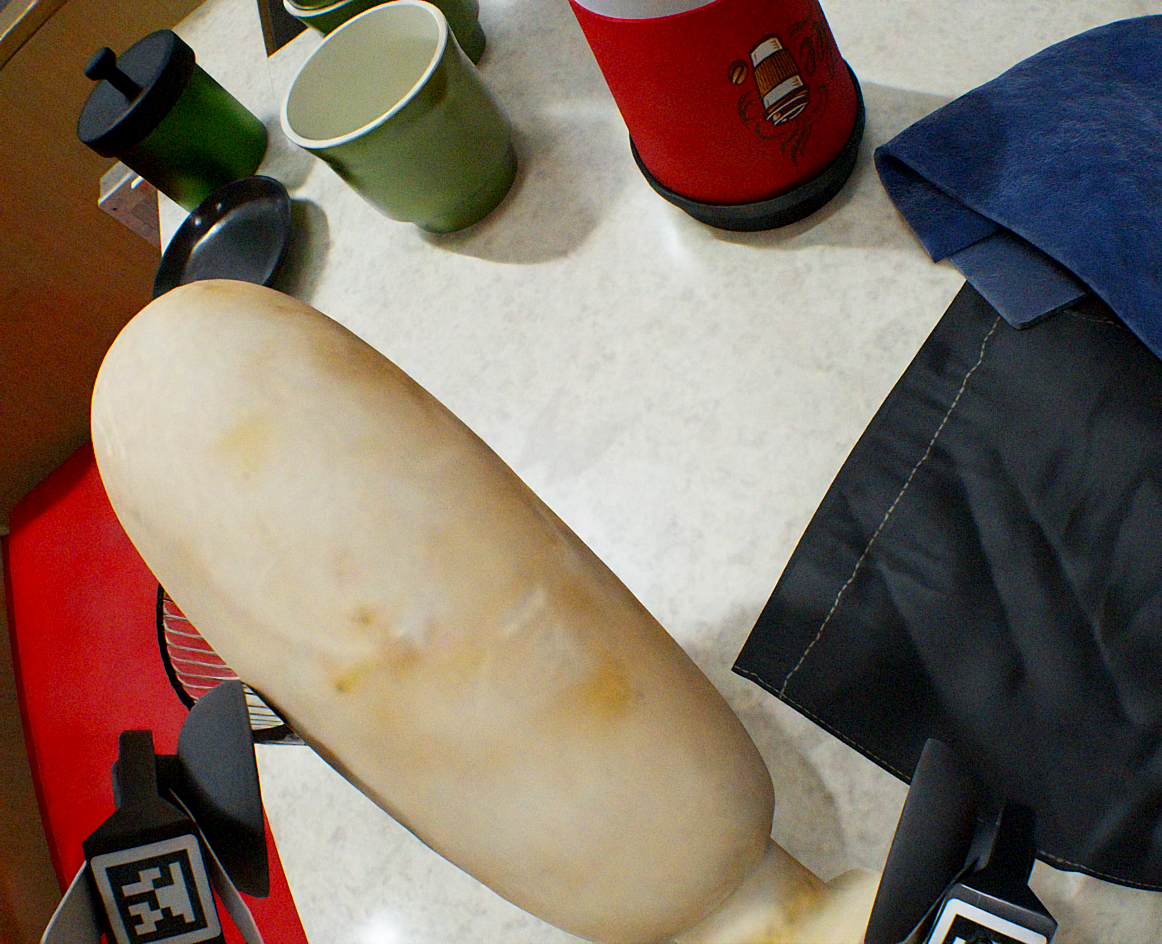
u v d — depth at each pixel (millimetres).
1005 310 272
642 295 334
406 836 304
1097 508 246
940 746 149
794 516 289
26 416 836
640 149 308
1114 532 242
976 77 311
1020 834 131
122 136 377
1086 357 257
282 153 444
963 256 289
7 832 741
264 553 141
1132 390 245
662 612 296
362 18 329
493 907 285
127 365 152
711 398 312
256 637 143
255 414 146
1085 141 260
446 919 289
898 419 282
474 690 138
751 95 258
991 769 240
